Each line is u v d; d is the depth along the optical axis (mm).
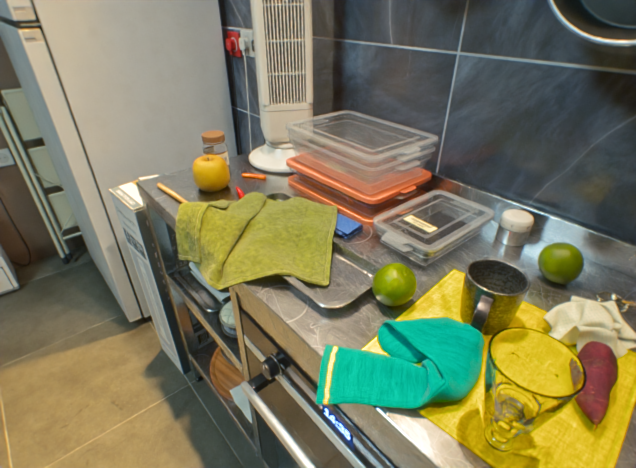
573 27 549
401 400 483
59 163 1629
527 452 432
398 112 1010
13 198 2064
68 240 2332
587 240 745
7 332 1787
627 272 711
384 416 480
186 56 1434
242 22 1408
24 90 1666
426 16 857
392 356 553
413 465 466
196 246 769
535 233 821
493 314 556
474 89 832
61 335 1769
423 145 987
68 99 1259
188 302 1132
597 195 722
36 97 1383
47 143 1735
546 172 778
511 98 780
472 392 503
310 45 998
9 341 1740
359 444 570
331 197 975
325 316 628
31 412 1443
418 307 643
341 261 755
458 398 476
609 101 658
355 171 971
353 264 745
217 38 1479
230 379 1320
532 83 740
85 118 1311
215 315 1074
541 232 810
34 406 1464
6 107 1888
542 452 432
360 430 565
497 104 805
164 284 1334
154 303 1446
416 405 472
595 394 459
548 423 468
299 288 655
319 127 1282
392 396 489
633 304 641
